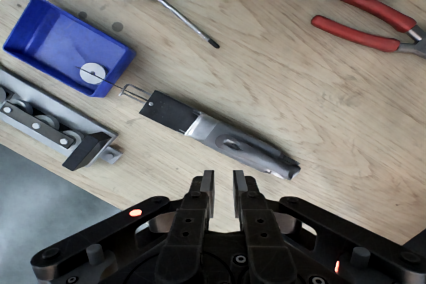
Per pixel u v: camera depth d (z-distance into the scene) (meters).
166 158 0.334
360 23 0.286
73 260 0.084
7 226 1.340
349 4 0.282
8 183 1.277
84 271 0.084
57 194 1.283
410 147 0.319
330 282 0.071
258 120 0.317
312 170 0.331
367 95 0.305
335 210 0.344
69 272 0.084
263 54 0.298
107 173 0.342
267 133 0.321
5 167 1.256
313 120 0.315
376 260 0.082
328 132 0.318
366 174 0.330
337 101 0.308
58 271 0.080
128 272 0.076
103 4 0.290
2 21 0.298
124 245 0.101
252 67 0.302
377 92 0.304
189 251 0.075
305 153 0.326
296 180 0.335
